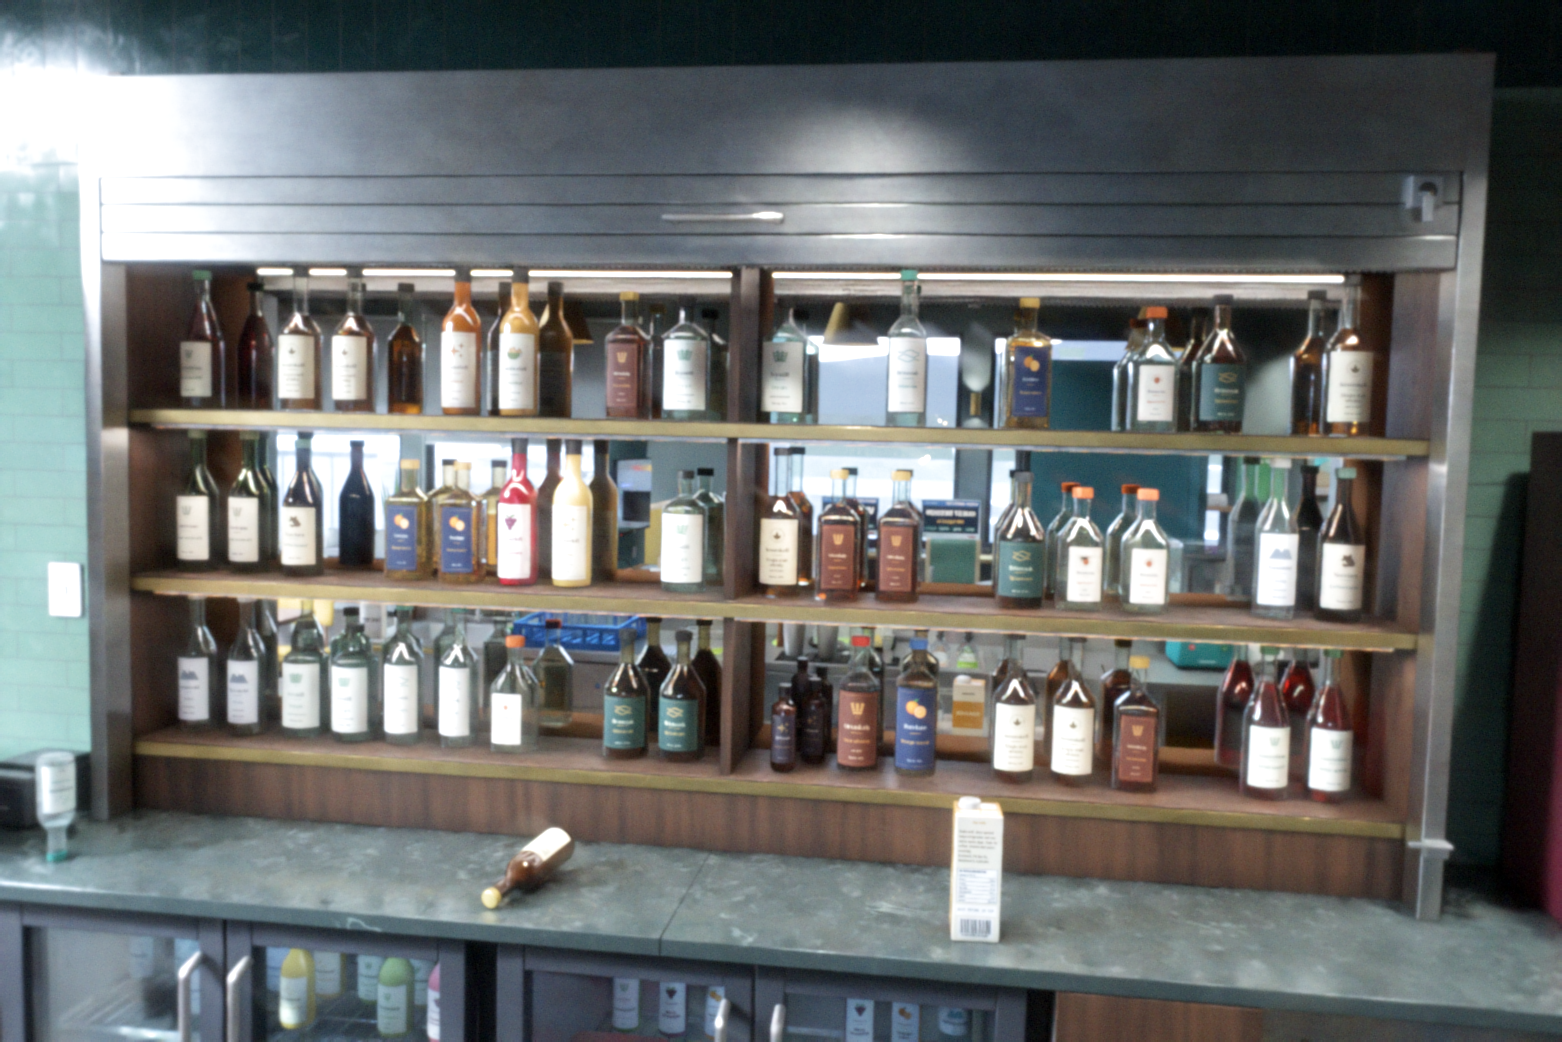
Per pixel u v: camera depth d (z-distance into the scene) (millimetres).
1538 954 1853
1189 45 2227
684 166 2057
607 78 2066
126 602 2330
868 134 2011
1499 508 2202
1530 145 2155
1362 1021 1744
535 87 2084
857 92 2009
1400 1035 1738
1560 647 2006
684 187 2068
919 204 2016
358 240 2155
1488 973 1781
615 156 2073
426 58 2430
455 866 2108
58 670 2631
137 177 2207
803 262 2048
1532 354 2177
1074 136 1966
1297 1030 1758
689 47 2355
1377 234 1920
